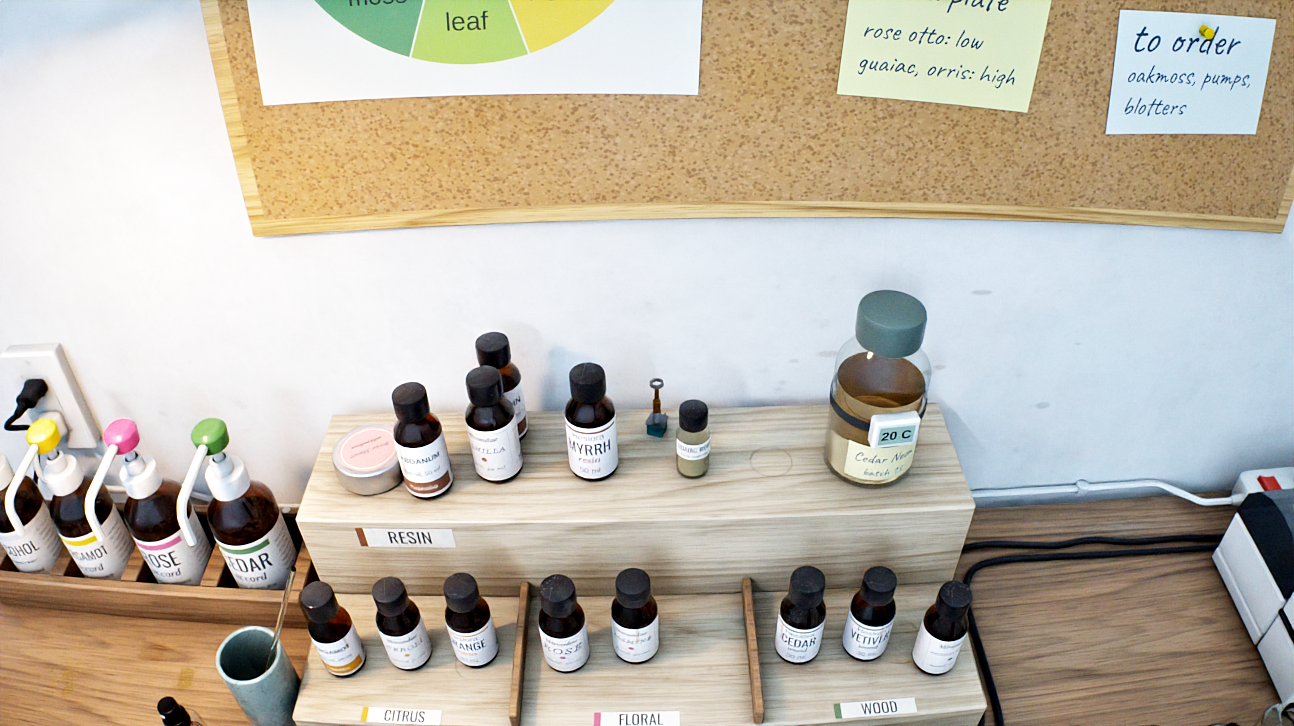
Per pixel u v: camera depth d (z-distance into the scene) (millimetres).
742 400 767
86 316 690
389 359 731
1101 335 734
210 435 638
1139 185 631
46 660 677
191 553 713
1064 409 785
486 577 687
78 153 597
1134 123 598
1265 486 792
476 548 666
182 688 671
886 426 618
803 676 642
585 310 707
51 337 702
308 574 726
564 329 718
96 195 621
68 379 719
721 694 631
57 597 709
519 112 592
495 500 664
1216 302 714
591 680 641
